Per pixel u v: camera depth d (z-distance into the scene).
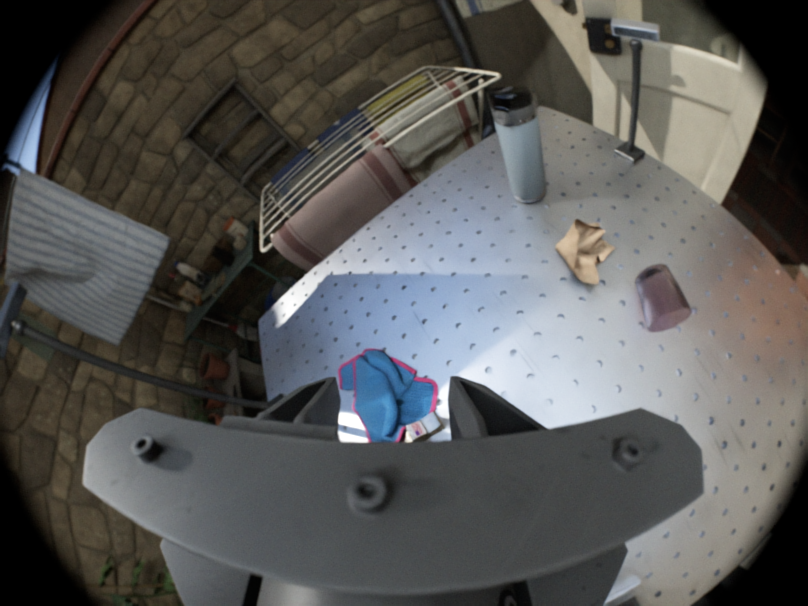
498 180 0.577
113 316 0.584
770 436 0.125
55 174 0.560
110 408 0.824
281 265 2.000
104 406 0.795
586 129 0.511
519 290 0.455
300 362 0.643
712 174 0.446
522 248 0.483
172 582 0.430
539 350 0.399
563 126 0.550
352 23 0.920
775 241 0.522
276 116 1.190
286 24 0.797
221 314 2.051
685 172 0.543
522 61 0.962
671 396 0.263
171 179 1.120
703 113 0.330
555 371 0.374
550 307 0.416
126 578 0.348
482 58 1.183
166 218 1.260
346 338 0.601
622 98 0.522
